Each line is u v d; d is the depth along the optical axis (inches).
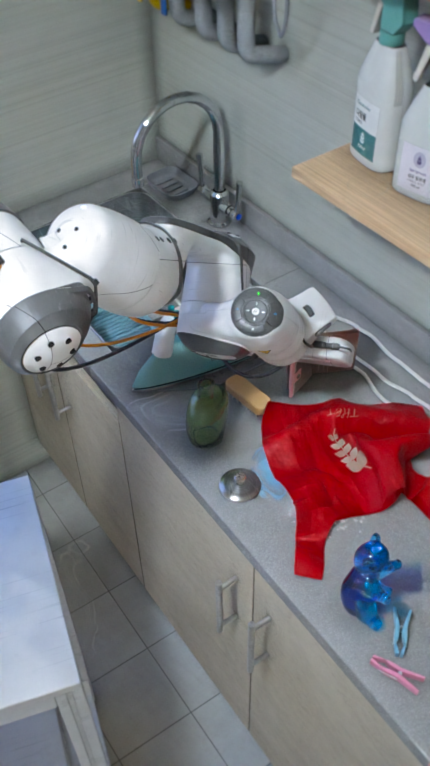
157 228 39.28
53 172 74.42
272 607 51.17
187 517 58.26
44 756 64.07
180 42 68.07
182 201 74.24
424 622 44.13
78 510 92.75
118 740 74.42
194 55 67.11
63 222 34.66
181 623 73.96
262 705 62.88
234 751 73.12
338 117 55.28
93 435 71.45
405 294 57.36
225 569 55.98
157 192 75.54
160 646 80.59
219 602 55.02
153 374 56.44
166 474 58.07
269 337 43.20
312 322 47.66
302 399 56.17
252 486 50.82
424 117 41.21
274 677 57.15
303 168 47.30
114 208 76.00
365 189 45.38
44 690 43.35
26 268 32.65
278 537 48.48
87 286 33.51
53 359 33.00
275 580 46.49
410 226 42.70
